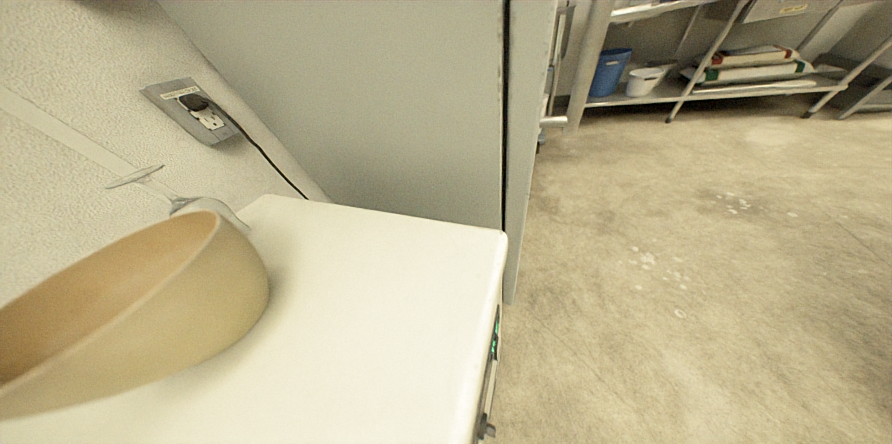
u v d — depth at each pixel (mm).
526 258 1158
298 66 342
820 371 663
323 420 164
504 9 216
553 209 1387
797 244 946
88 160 338
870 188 1074
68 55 314
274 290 270
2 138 282
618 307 899
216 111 427
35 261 311
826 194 1096
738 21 1364
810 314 766
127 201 376
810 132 1455
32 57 292
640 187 1382
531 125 281
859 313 743
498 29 218
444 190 450
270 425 168
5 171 286
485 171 370
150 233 225
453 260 251
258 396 185
